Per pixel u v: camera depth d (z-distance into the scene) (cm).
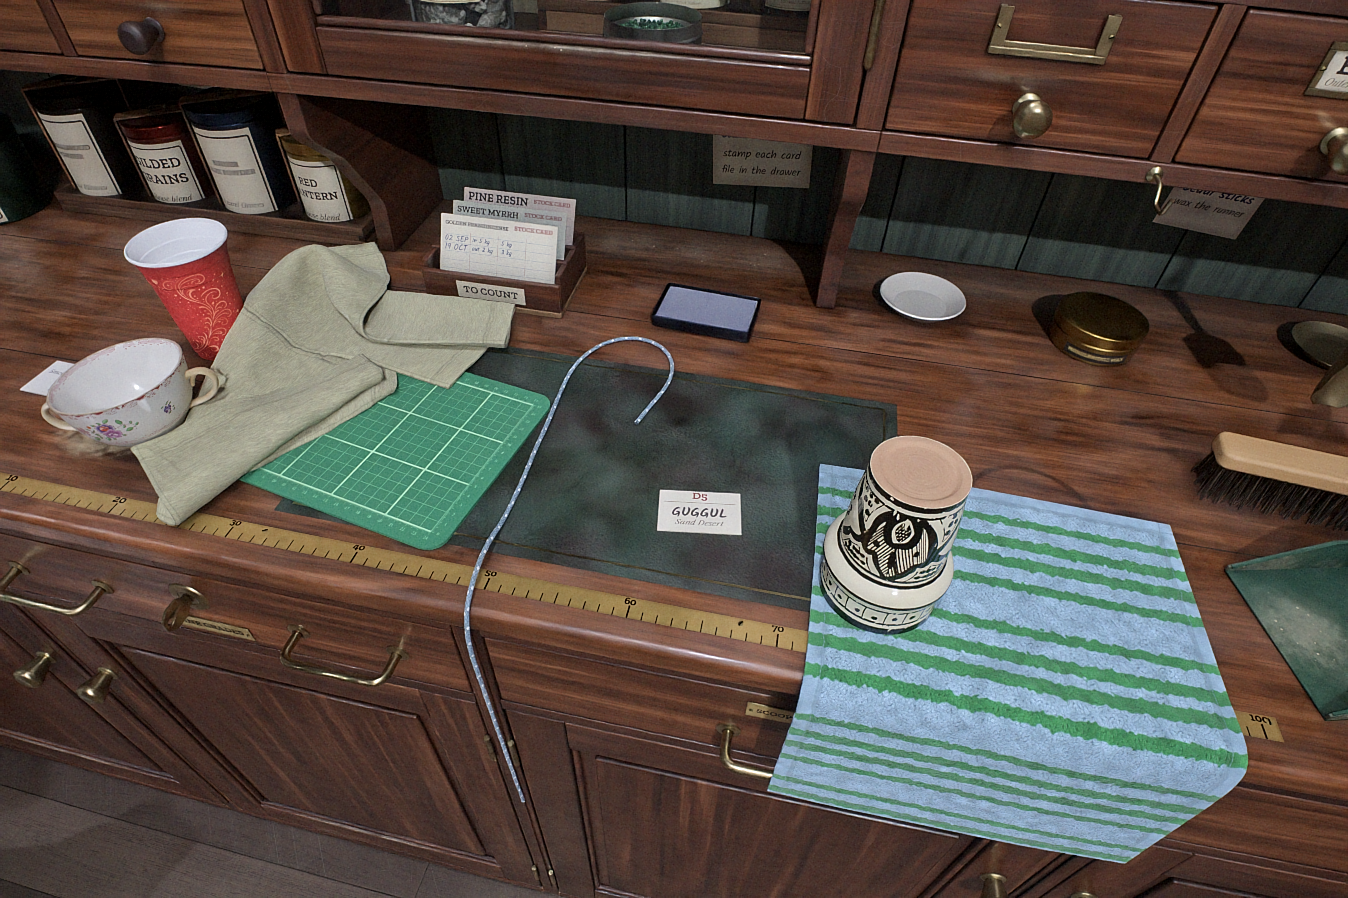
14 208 84.3
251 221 82.4
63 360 66.9
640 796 74.1
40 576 67.1
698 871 87.6
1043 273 80.7
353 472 57.3
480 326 68.9
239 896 114.5
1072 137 50.8
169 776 111.6
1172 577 51.6
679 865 87.5
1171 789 44.6
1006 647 47.5
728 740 57.5
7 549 64.5
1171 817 47.0
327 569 51.2
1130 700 44.8
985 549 53.1
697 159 80.0
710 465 59.0
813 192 79.9
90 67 62.8
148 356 60.2
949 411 64.2
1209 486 56.4
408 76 57.7
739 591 50.6
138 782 117.2
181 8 57.5
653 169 81.8
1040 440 61.9
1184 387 67.3
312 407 59.2
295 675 70.1
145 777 113.8
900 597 45.1
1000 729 44.5
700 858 84.0
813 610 49.2
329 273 71.7
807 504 56.3
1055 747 44.2
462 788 84.1
